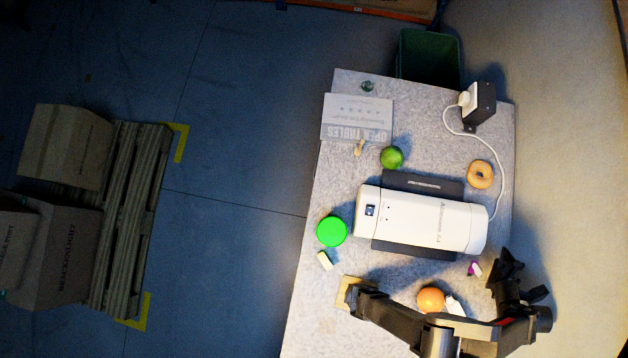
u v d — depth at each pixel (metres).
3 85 2.056
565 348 0.506
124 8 2.128
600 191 0.510
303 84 1.898
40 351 1.602
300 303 0.787
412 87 0.901
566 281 0.554
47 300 1.224
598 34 0.550
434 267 0.790
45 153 1.370
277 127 1.846
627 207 0.442
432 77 1.609
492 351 0.360
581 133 0.585
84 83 1.997
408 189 0.804
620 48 0.490
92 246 1.550
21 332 1.631
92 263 1.558
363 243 0.813
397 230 0.736
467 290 0.771
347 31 1.970
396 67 1.393
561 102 0.665
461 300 0.766
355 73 0.918
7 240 1.073
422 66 1.593
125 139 1.725
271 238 1.711
